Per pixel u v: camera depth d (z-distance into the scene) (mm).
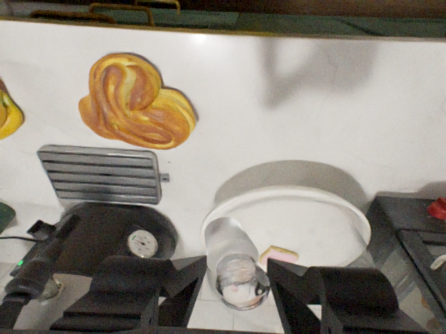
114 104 361
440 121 392
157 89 360
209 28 627
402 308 483
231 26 670
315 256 476
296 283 107
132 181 478
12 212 566
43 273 327
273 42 339
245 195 388
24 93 405
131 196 502
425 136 409
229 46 345
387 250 437
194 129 424
